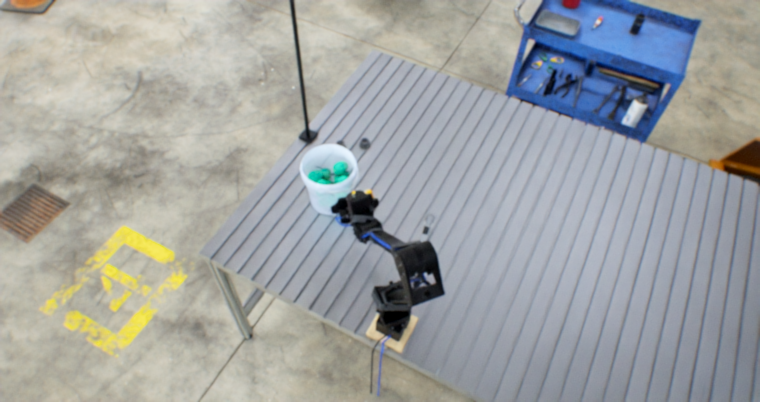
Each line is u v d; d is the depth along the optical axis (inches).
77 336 97.33
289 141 126.61
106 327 98.44
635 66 92.40
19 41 147.27
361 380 93.31
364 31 152.18
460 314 68.39
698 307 69.47
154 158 122.83
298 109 133.06
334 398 91.43
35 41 147.34
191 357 95.32
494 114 90.11
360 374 93.93
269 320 99.69
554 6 104.58
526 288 70.74
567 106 105.04
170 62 142.87
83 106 132.51
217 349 96.26
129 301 101.58
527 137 87.06
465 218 77.31
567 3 103.60
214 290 103.19
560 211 78.30
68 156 122.79
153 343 96.76
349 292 70.00
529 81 111.98
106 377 93.01
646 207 78.97
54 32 149.79
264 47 147.24
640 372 64.28
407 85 94.11
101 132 127.39
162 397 91.14
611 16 102.90
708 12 160.28
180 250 108.40
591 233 76.09
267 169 121.40
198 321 99.38
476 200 79.28
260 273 71.49
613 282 71.52
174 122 129.72
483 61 145.10
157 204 115.12
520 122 89.07
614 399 62.34
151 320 99.37
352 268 72.14
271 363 94.87
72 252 107.76
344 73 141.36
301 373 93.89
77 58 143.28
